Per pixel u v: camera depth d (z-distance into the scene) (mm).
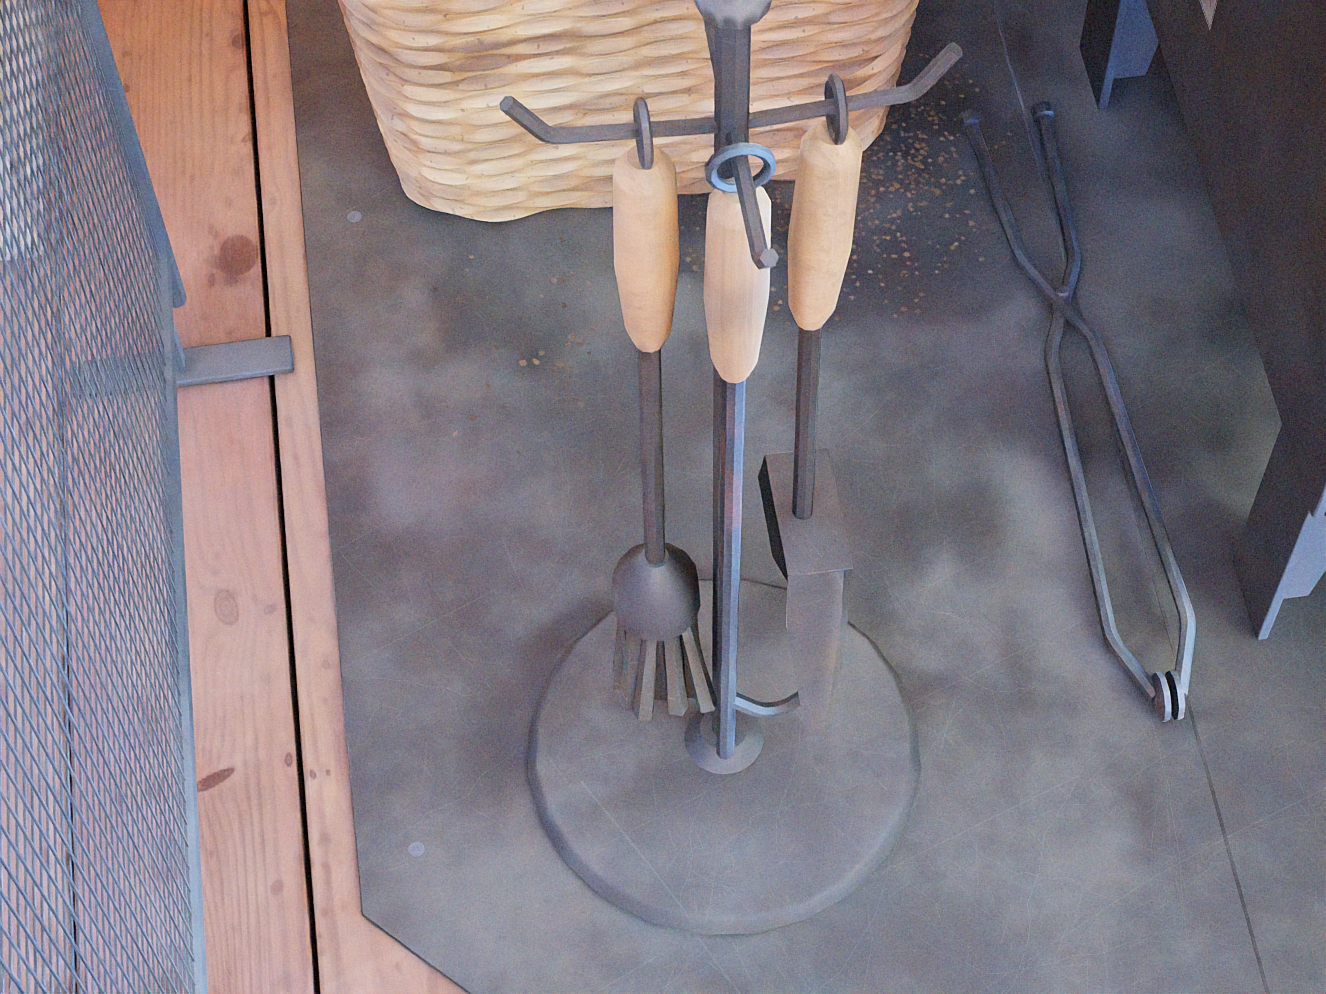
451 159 1382
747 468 1358
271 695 1296
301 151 1476
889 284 1419
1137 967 1208
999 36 1513
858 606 1313
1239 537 1330
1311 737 1269
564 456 1364
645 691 1152
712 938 1219
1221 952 1211
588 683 1277
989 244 1432
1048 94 1489
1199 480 1349
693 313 1411
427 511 1347
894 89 839
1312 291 1122
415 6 1251
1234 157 1211
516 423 1375
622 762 1252
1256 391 1377
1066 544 1330
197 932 1161
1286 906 1222
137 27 1534
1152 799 1253
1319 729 1271
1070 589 1316
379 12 1268
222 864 1248
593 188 1424
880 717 1265
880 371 1389
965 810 1252
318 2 1537
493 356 1398
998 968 1209
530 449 1366
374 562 1332
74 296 1068
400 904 1231
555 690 1277
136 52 1524
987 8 1524
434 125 1353
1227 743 1268
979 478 1352
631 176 849
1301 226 1125
